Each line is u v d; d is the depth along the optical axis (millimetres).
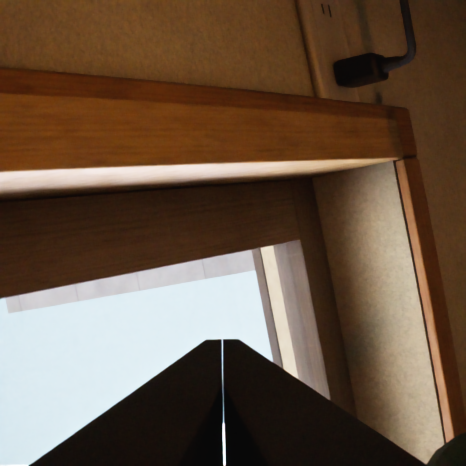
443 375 862
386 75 760
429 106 992
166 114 534
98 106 480
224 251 736
